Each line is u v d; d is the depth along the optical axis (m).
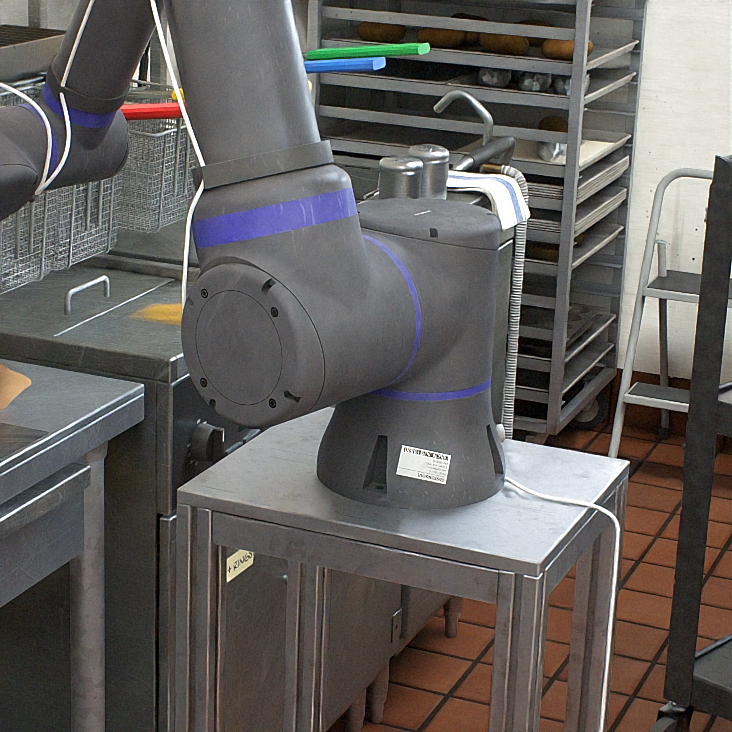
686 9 4.531
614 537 2.049
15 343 2.310
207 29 1.707
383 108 4.799
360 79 4.321
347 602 2.907
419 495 1.895
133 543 2.321
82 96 2.062
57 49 3.041
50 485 2.028
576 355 4.710
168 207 2.763
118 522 2.321
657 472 4.554
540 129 4.559
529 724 1.842
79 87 2.060
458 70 4.492
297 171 1.719
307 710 2.272
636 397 4.364
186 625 1.970
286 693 2.277
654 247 4.721
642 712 3.384
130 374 2.256
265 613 2.612
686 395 4.379
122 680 2.385
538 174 4.214
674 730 3.140
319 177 1.721
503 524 1.871
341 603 2.883
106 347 2.265
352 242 1.744
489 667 3.530
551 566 1.834
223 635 1.996
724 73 4.536
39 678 2.437
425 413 1.890
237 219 1.707
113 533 2.329
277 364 1.701
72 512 2.121
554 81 4.253
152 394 2.251
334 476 1.933
